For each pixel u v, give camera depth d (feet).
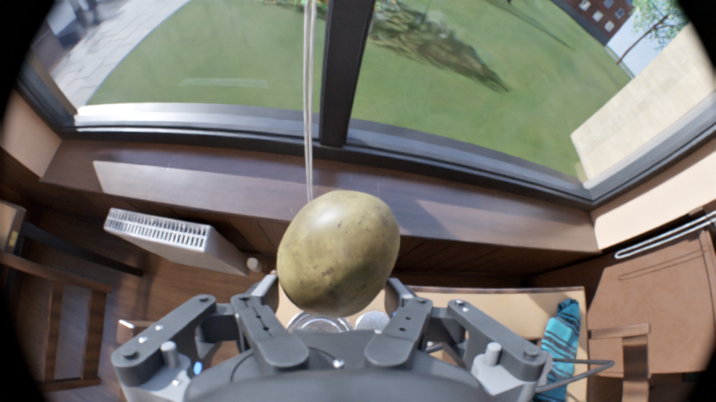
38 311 1.858
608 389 3.405
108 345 2.258
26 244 2.049
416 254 2.735
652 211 1.647
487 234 2.077
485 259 2.890
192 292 3.019
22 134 0.916
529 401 0.182
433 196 2.119
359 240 0.376
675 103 2.910
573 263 3.239
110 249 2.859
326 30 1.048
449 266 3.324
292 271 0.403
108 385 1.979
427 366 0.204
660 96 3.337
